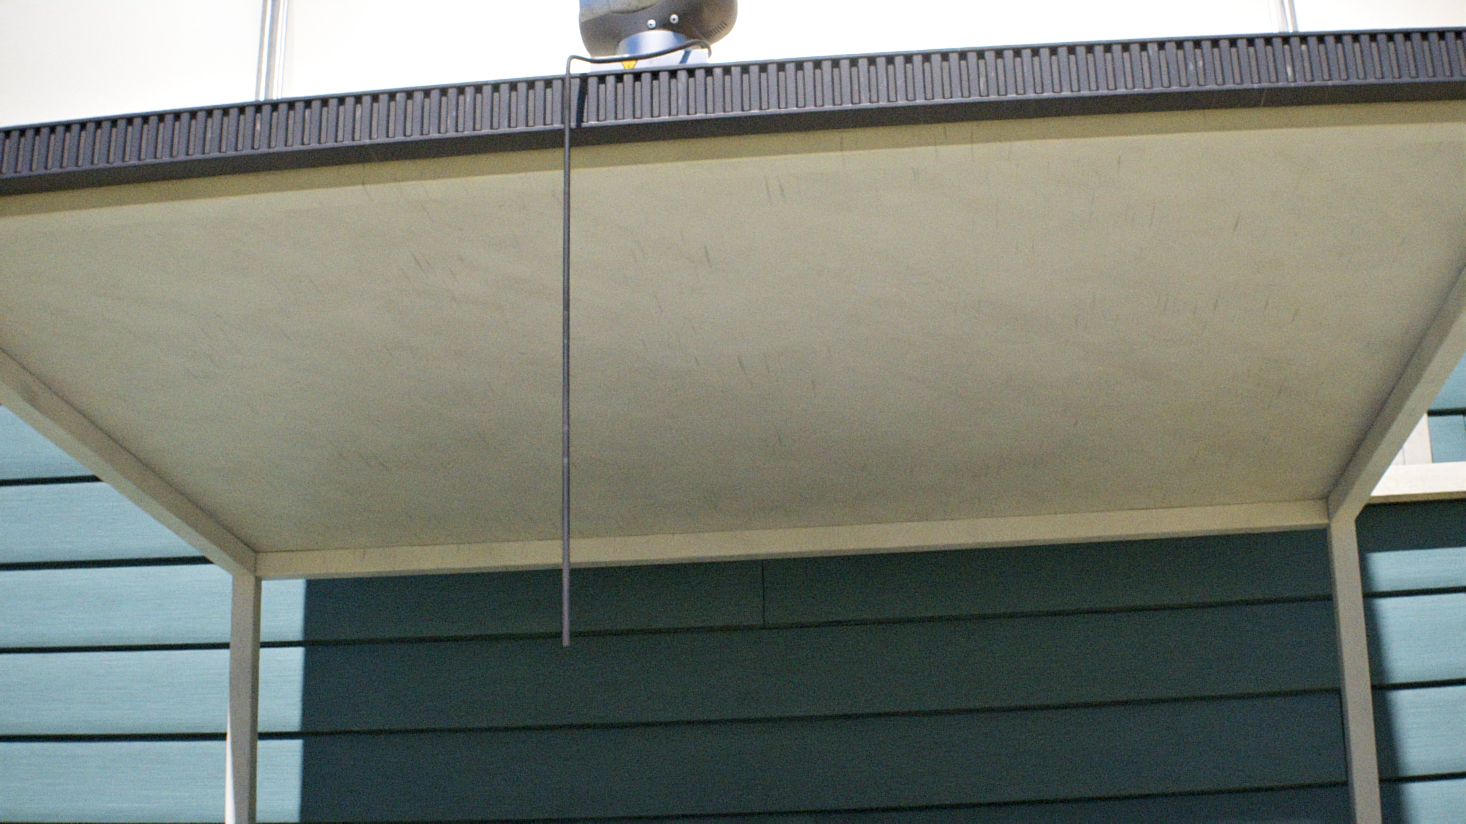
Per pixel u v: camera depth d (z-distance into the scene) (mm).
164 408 2044
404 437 2154
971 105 1422
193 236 1638
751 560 2815
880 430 2173
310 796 2764
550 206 1609
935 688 2738
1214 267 1760
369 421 2101
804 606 2786
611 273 1743
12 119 1995
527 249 1689
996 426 2170
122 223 1533
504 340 1889
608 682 2778
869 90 1430
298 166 1483
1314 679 2697
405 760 2772
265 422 2095
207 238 1643
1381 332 1923
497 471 2278
